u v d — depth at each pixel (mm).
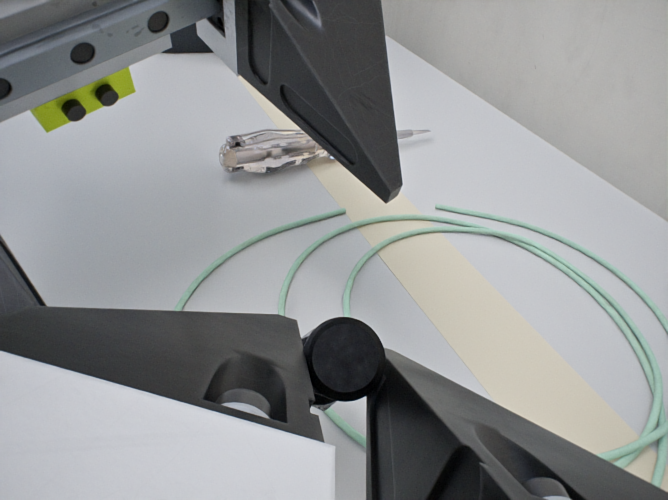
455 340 208
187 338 62
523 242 260
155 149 301
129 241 236
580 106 398
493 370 198
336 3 124
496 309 224
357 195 284
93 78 143
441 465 60
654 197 361
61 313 55
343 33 123
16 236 231
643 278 252
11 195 254
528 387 194
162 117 333
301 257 235
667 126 343
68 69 122
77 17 120
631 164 371
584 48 384
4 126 304
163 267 225
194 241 240
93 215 248
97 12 121
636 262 261
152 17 127
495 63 465
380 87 125
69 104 143
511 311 224
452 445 58
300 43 119
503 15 445
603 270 254
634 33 350
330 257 241
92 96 148
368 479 83
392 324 212
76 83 141
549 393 192
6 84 115
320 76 119
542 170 327
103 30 120
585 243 270
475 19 475
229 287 219
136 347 52
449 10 502
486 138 355
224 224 252
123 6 123
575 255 261
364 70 124
